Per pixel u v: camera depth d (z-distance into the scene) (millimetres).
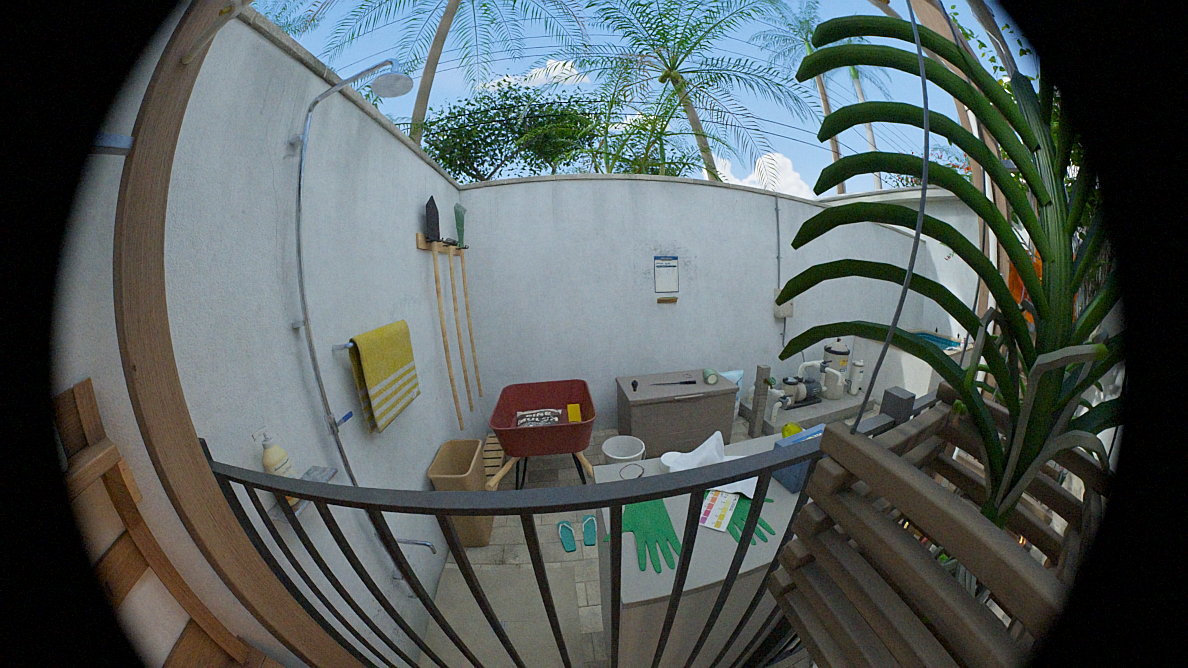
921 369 2007
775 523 538
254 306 450
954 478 83
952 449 358
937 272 2732
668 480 314
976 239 1777
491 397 2712
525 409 2449
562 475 2234
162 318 126
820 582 83
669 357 2802
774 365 2972
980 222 233
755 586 469
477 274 2426
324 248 730
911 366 2150
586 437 1830
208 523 160
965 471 77
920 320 3209
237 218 349
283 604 243
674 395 2233
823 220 113
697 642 469
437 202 1762
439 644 879
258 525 362
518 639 968
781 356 175
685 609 454
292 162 494
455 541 301
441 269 1893
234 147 265
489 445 2540
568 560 1452
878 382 2662
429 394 1608
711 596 452
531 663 853
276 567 303
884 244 2773
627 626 445
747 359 2909
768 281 2722
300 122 467
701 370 2733
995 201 172
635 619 443
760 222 2558
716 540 531
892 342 96
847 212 99
